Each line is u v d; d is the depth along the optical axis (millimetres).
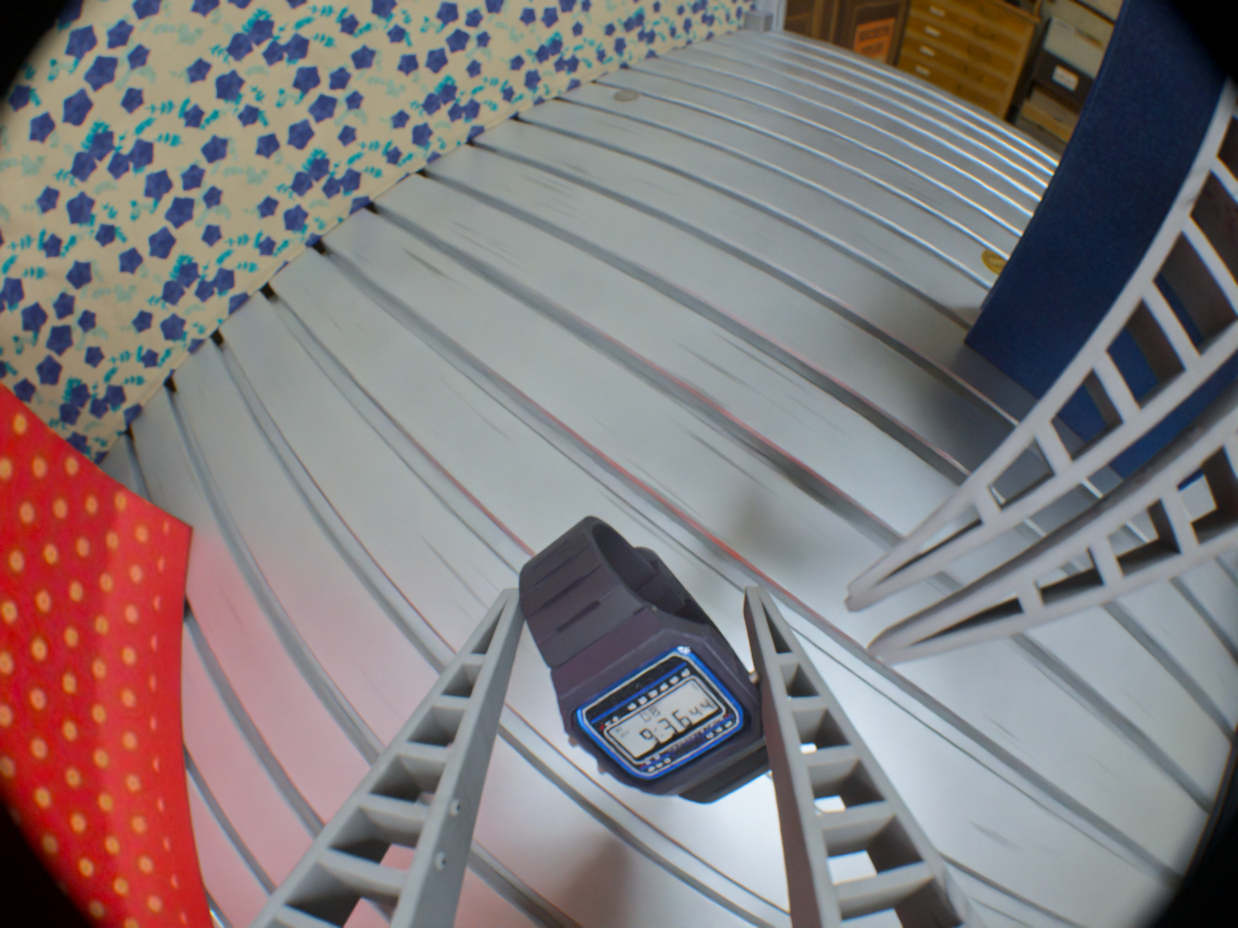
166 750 135
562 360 233
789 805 57
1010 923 98
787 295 248
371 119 272
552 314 260
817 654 168
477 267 280
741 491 199
